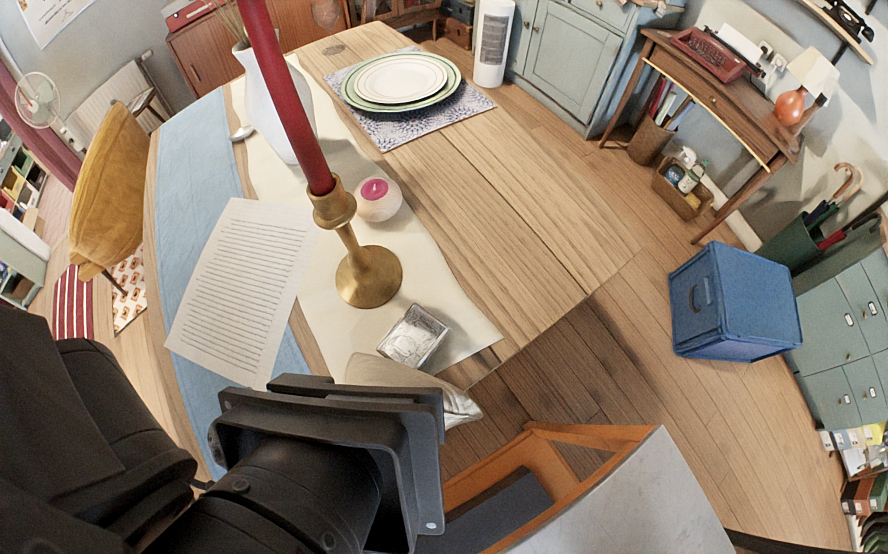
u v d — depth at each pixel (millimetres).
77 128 812
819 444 909
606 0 956
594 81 1296
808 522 707
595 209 480
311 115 430
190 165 486
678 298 1185
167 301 368
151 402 886
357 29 727
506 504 694
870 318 577
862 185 618
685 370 1109
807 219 869
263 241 421
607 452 975
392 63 596
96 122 915
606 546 270
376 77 580
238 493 61
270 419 102
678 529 273
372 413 112
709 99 885
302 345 366
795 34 582
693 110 1310
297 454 88
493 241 443
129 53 861
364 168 485
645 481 305
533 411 1034
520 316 400
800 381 1056
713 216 1479
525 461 832
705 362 1125
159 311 361
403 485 96
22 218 917
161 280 381
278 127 389
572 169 513
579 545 273
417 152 507
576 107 1496
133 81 972
